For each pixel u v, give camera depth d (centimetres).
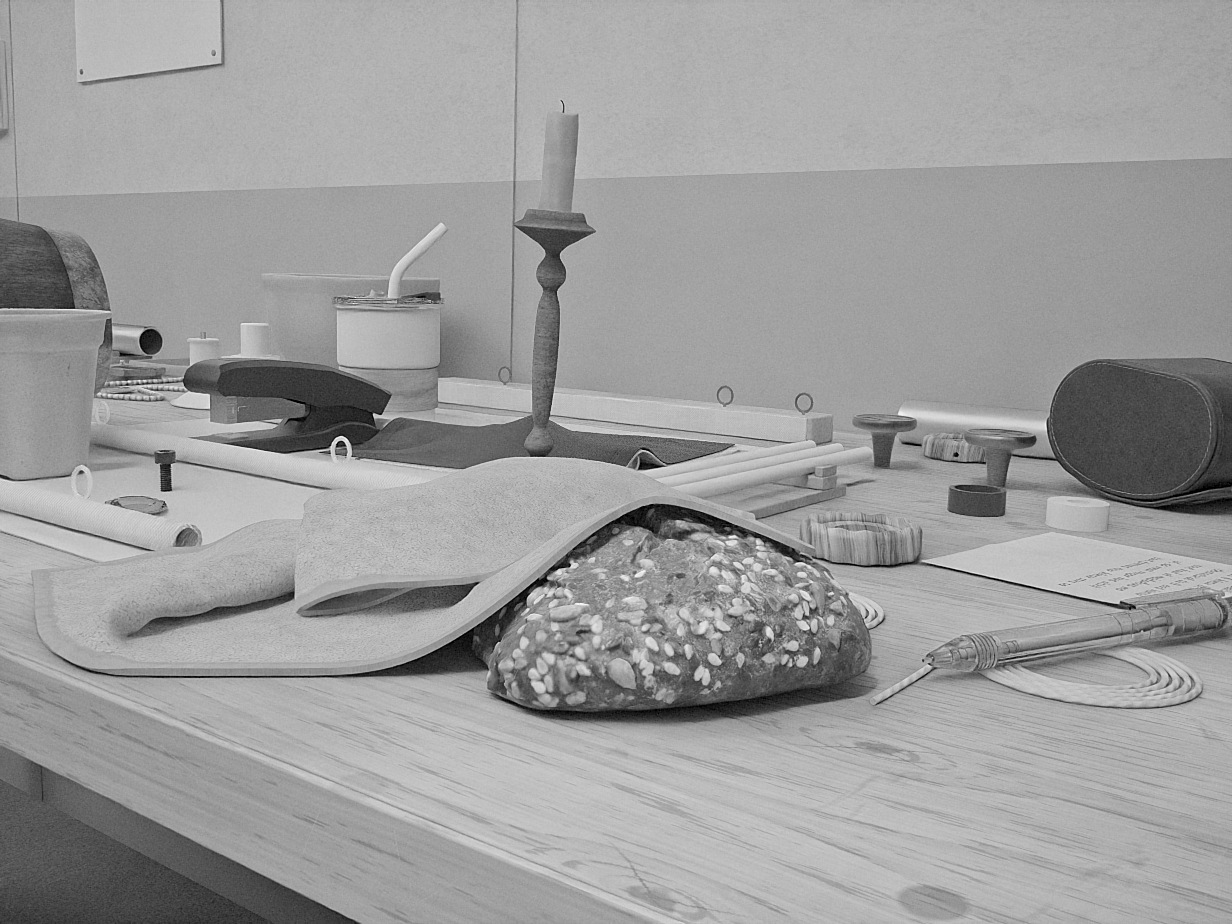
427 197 121.6
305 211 132.8
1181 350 81.4
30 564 46.2
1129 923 22.2
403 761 28.6
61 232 77.5
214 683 33.6
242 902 153.0
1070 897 23.1
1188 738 31.5
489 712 31.9
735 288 101.4
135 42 147.7
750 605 32.3
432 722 31.1
